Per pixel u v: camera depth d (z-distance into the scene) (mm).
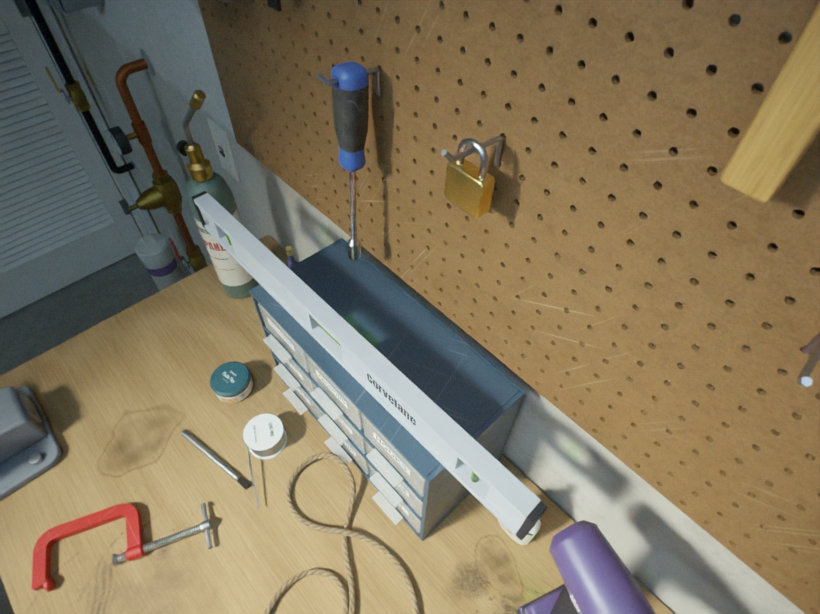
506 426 610
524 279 474
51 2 1046
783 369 347
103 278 2144
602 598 423
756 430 359
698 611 588
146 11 917
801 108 204
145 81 1163
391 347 604
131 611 606
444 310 613
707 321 344
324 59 522
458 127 427
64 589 617
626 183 335
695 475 433
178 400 796
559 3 303
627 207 344
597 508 640
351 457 739
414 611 612
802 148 212
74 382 809
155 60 1026
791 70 200
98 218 2033
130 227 2142
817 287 277
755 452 370
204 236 816
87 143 1826
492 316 541
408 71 437
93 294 2084
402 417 533
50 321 1986
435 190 499
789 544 391
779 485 369
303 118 624
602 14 288
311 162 672
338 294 656
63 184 1865
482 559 661
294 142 679
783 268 286
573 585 443
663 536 562
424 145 474
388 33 430
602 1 284
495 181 428
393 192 559
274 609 615
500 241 465
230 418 779
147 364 836
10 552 641
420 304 649
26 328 1959
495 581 644
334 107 460
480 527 688
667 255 340
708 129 278
